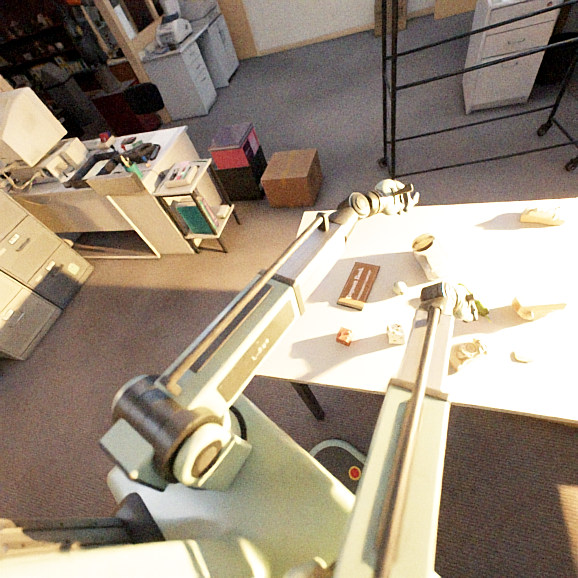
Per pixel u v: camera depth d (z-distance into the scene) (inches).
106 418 76.23
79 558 9.08
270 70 189.57
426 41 155.46
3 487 72.68
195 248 102.30
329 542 17.13
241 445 19.08
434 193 92.36
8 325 90.98
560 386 30.88
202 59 166.81
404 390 17.85
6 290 90.10
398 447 15.14
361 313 41.41
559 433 52.19
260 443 21.11
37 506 67.96
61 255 103.69
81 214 101.90
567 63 103.54
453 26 157.05
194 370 18.05
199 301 91.20
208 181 110.25
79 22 172.12
